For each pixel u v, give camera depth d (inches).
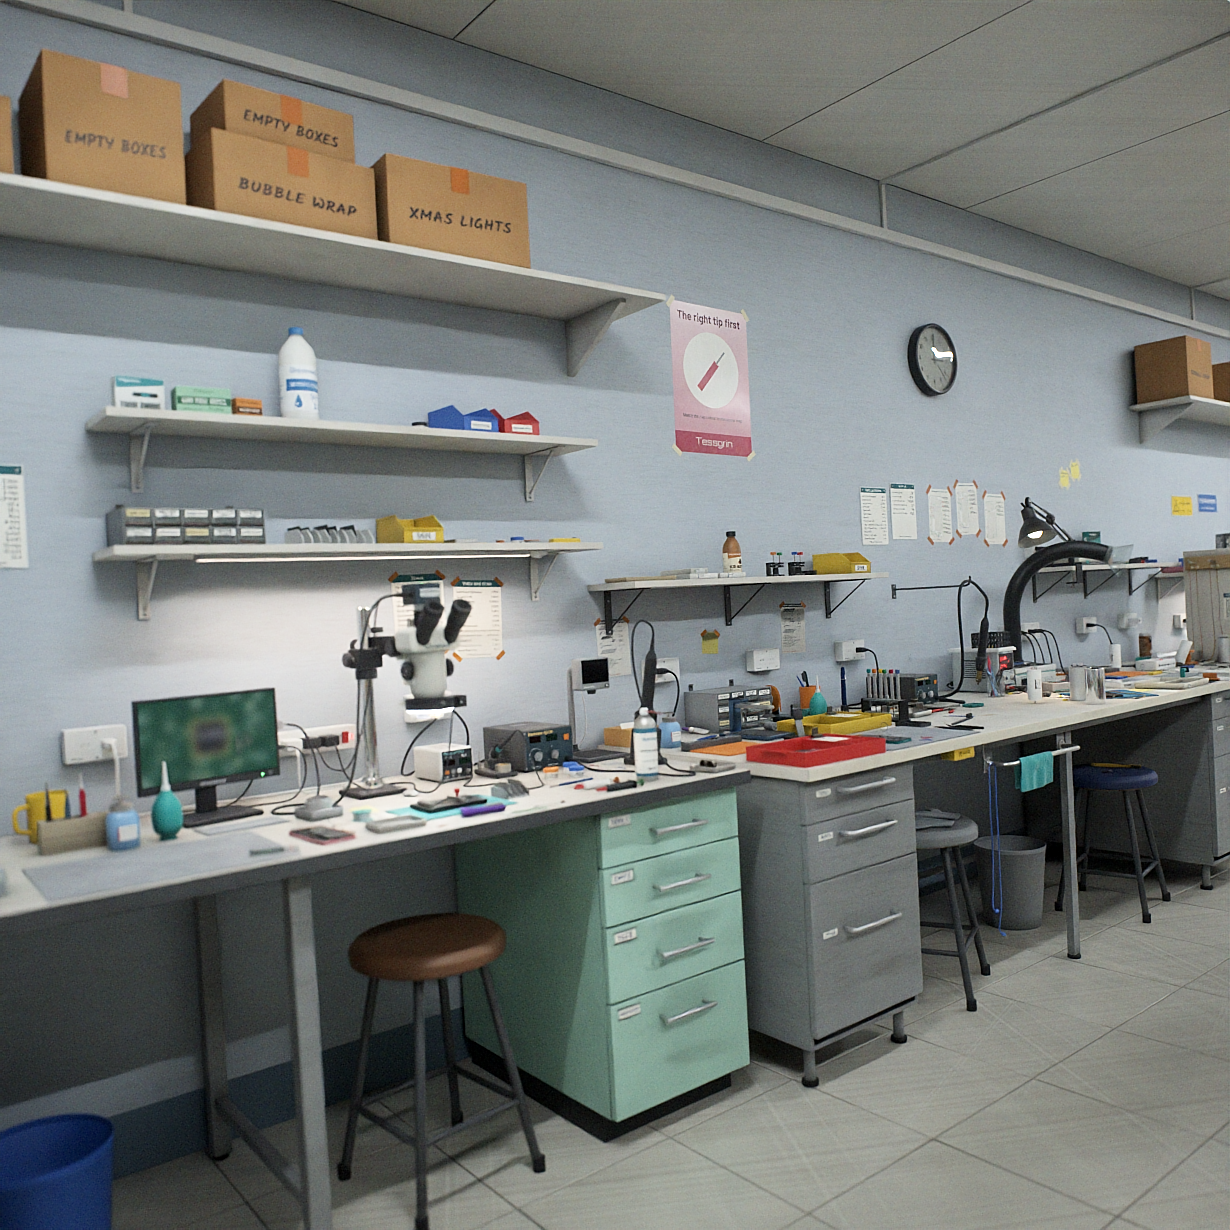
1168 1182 79.17
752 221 138.77
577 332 117.50
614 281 123.96
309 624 99.84
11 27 85.15
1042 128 140.25
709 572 132.31
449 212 97.31
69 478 87.22
